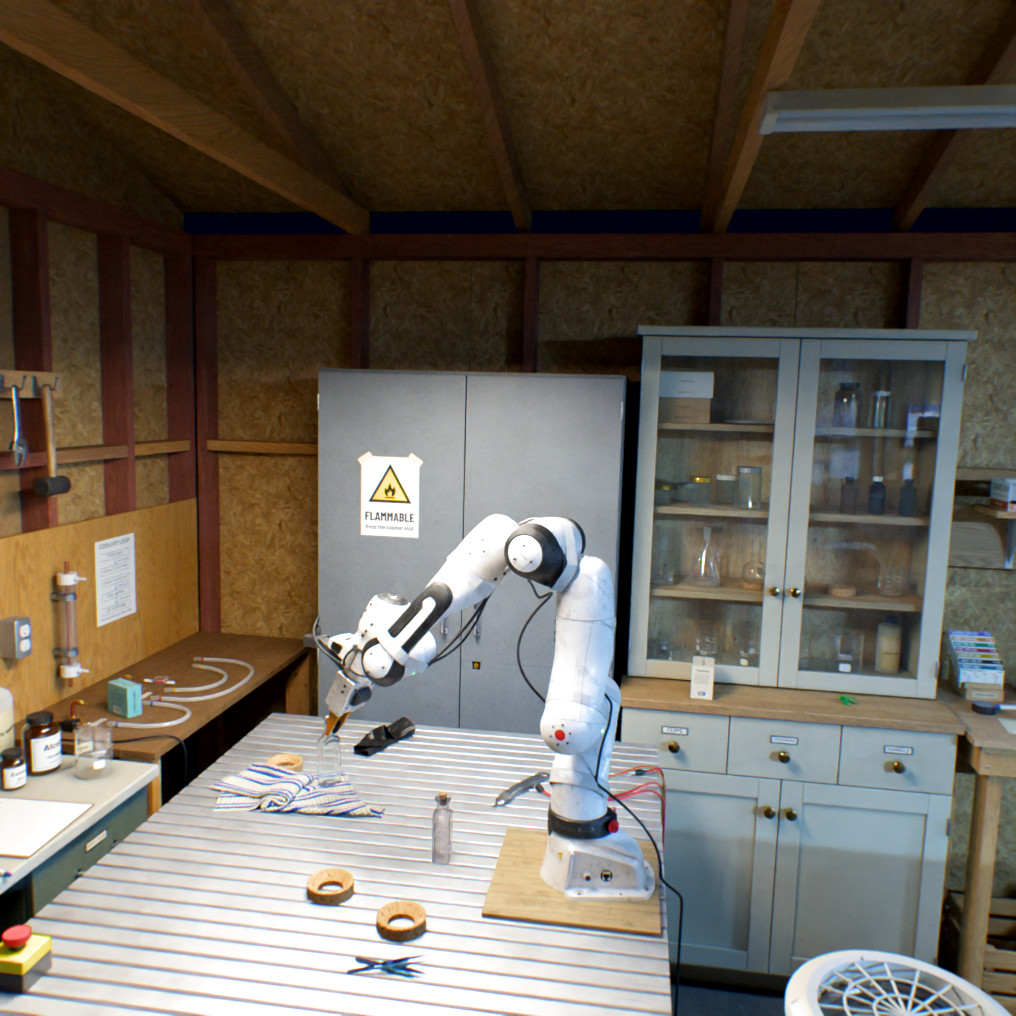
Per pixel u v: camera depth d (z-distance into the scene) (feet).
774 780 8.226
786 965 8.418
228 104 8.255
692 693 8.380
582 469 8.286
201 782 6.923
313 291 10.356
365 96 7.977
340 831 6.210
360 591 8.799
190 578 10.453
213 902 5.308
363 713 8.950
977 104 4.790
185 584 10.346
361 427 8.595
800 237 9.128
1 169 7.237
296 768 7.110
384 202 9.916
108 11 7.099
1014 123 5.037
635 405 9.896
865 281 9.346
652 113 7.918
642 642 8.910
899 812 8.093
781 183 8.921
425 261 10.095
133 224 9.072
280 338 10.491
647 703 8.306
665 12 6.659
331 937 5.030
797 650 8.663
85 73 5.094
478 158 8.868
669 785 8.398
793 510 8.511
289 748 7.630
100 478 9.200
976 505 9.079
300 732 7.995
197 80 7.922
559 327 9.933
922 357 8.157
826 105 4.923
